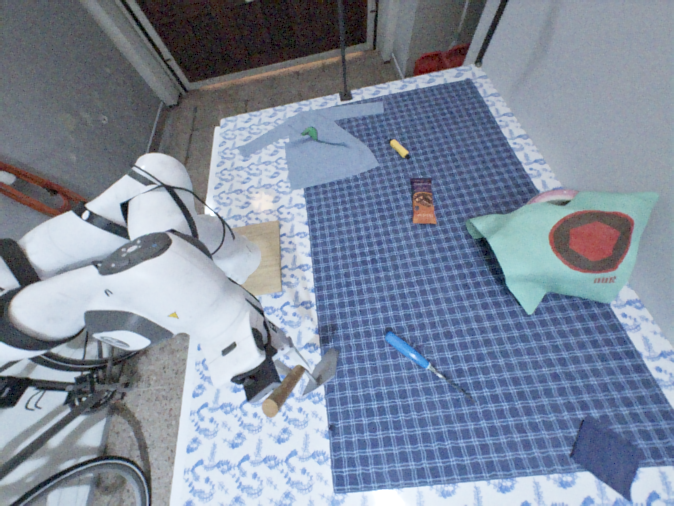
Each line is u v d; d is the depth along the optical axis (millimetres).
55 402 1133
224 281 271
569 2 626
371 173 850
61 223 410
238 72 2409
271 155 959
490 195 749
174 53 2202
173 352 1417
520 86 820
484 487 484
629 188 564
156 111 2284
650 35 488
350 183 845
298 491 523
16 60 1276
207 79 2437
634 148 543
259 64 2368
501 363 565
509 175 768
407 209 770
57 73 1467
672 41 460
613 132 577
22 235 1191
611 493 457
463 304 630
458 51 1396
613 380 524
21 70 1291
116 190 424
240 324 281
